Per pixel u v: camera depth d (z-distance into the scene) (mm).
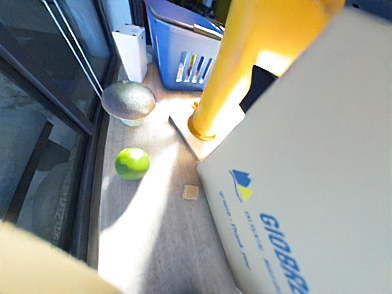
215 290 180
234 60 149
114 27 777
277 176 94
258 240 124
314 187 68
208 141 334
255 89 3001
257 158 112
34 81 256
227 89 191
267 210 108
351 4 2116
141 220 200
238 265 175
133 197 215
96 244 385
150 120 319
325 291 66
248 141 120
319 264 68
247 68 154
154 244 188
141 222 199
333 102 54
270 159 98
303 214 76
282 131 84
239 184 145
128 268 160
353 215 52
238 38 125
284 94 77
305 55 60
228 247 200
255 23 107
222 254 215
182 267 184
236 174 149
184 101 408
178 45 264
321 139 61
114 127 271
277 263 102
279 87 78
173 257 188
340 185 56
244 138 125
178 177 269
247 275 154
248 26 111
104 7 668
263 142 103
